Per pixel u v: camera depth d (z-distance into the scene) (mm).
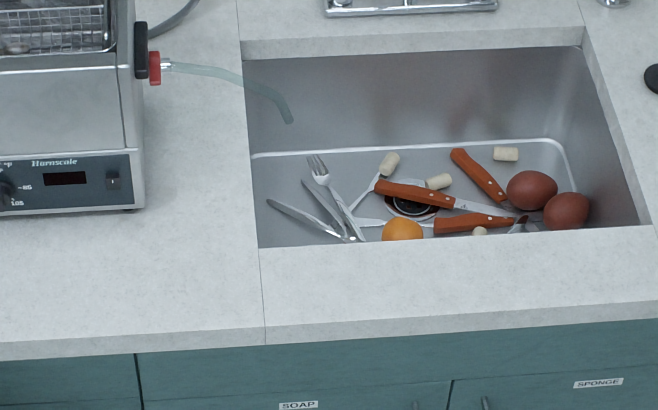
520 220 1928
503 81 1970
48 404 1678
